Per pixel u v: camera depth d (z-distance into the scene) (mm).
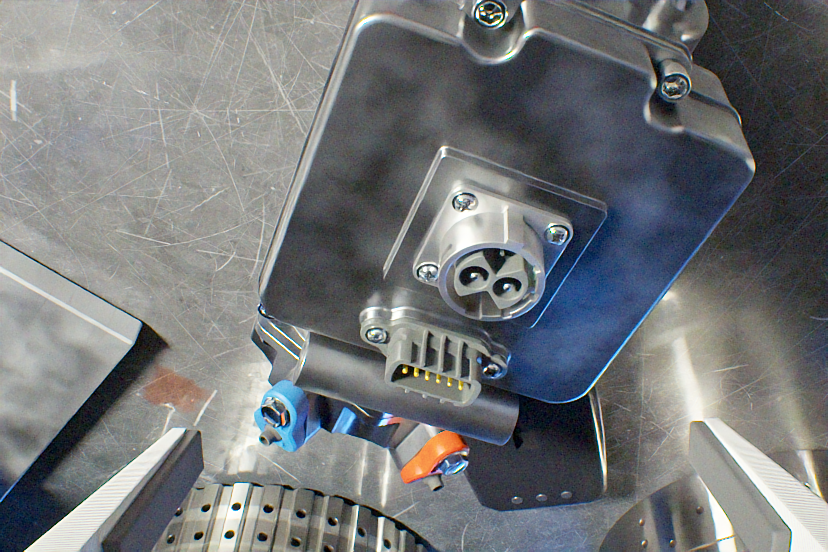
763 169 372
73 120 375
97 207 407
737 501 96
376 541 542
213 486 541
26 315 433
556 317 254
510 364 268
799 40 331
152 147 382
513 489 481
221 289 437
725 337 440
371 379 266
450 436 322
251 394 489
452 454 319
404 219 234
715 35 333
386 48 201
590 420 438
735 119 229
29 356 453
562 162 219
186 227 412
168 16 340
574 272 243
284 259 245
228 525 516
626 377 463
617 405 478
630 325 255
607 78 203
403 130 215
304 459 527
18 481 566
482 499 489
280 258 245
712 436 109
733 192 222
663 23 228
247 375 479
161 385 489
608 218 230
